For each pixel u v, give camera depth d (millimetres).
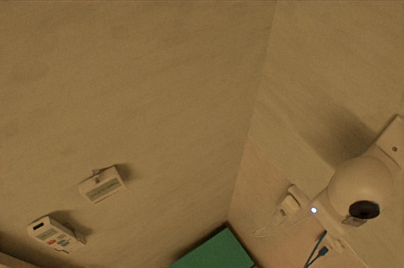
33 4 207
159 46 340
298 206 569
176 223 914
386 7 256
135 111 401
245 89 548
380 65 301
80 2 236
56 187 407
